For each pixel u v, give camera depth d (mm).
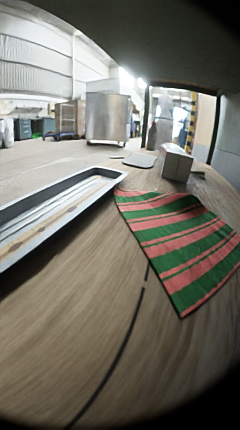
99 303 90
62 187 269
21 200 200
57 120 3543
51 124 5066
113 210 211
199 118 1158
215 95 434
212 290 72
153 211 201
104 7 87
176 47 161
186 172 313
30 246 120
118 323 73
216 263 96
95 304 90
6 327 66
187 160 297
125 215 194
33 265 124
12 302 86
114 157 548
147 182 318
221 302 57
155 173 389
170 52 199
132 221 181
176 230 158
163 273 105
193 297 74
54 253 139
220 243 120
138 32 156
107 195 255
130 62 346
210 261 102
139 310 80
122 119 1883
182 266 107
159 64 300
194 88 520
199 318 56
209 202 226
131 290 98
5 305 83
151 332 61
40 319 77
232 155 400
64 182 271
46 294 97
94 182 303
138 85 7142
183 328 55
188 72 269
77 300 93
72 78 5432
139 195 247
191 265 105
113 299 92
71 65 5018
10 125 2297
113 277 112
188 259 113
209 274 88
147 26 121
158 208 207
